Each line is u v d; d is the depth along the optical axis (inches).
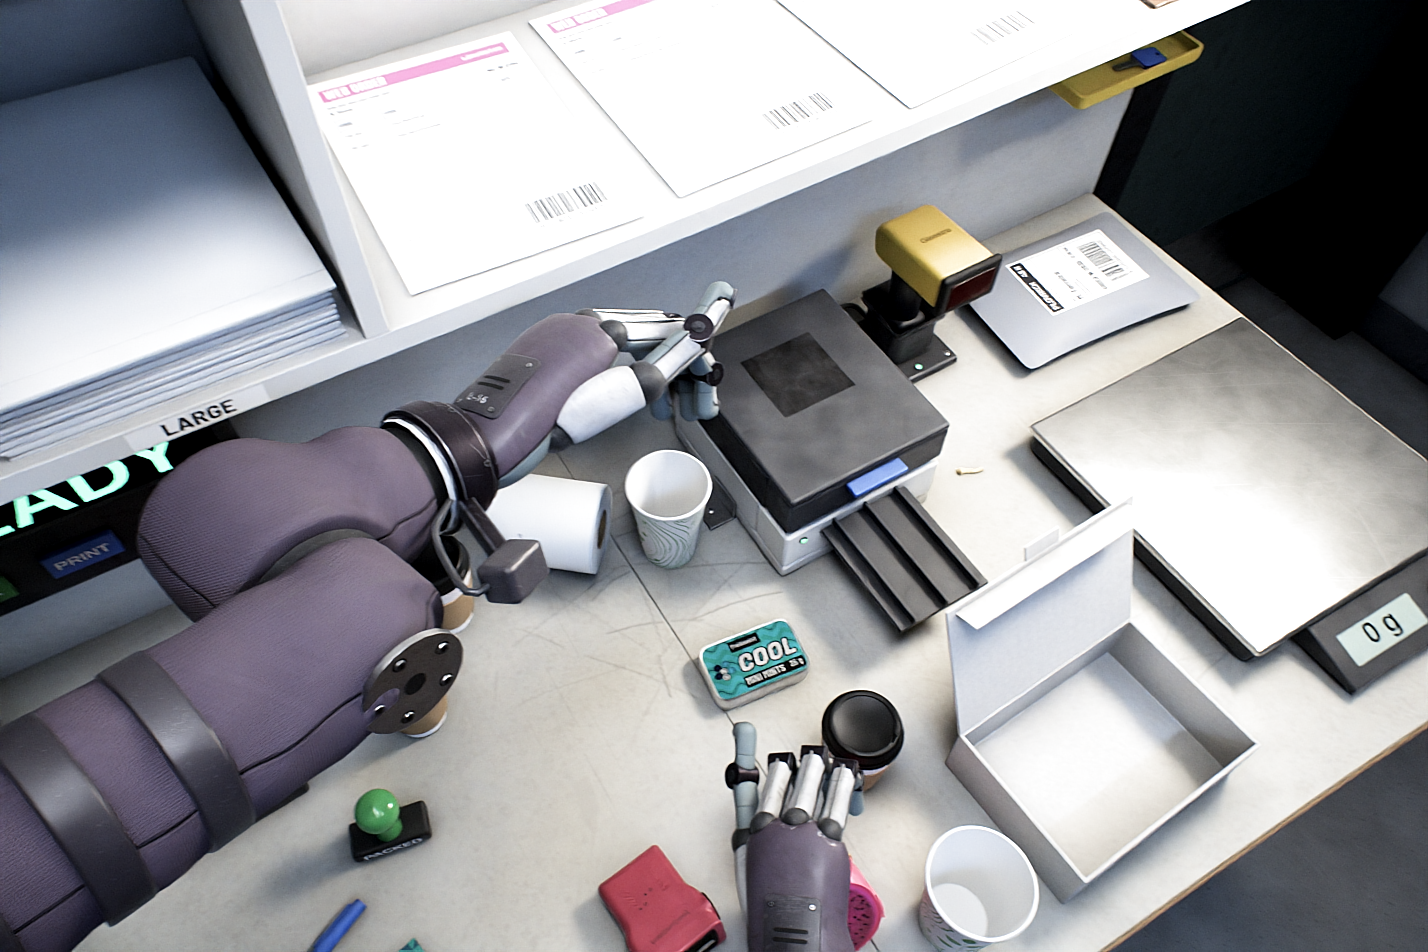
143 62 26.87
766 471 38.56
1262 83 76.79
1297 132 85.14
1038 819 36.68
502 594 17.36
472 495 19.62
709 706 38.96
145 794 13.89
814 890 24.84
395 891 35.28
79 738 13.78
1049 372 48.34
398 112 28.25
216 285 22.39
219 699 14.50
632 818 36.64
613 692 39.24
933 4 31.32
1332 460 43.41
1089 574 35.82
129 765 13.85
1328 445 43.84
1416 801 73.79
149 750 14.03
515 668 39.75
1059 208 54.58
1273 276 100.03
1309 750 38.42
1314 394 45.35
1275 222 95.37
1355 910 69.74
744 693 38.39
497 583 17.28
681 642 40.43
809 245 45.97
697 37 30.34
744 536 43.16
